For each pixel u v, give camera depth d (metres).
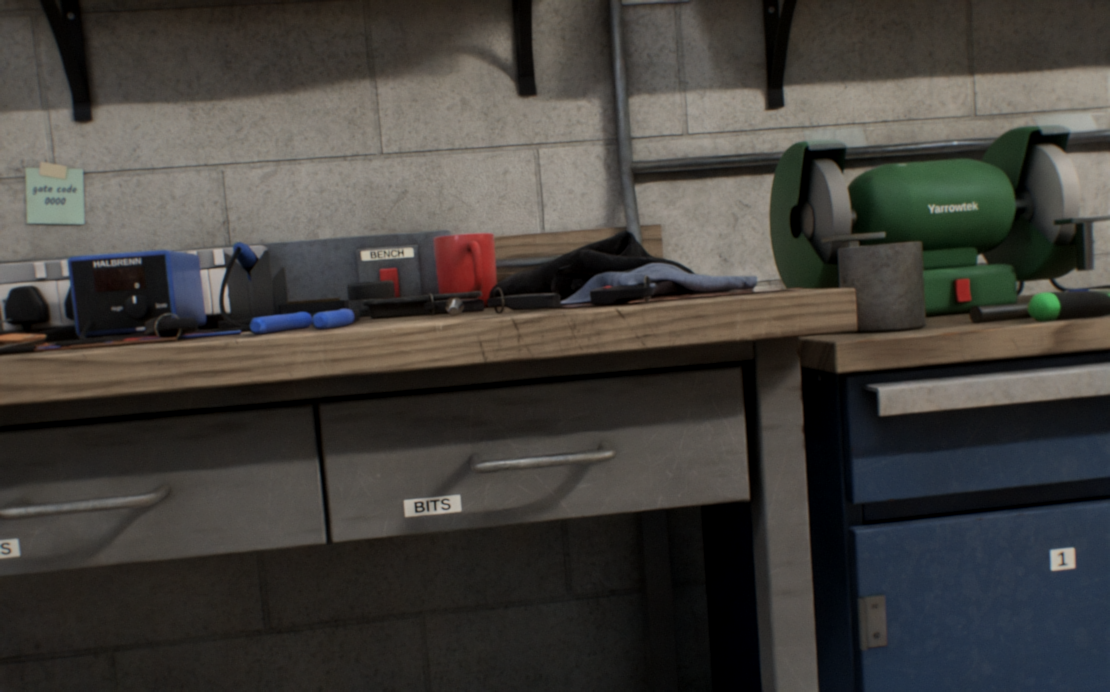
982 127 1.438
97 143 1.308
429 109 1.351
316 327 0.749
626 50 1.374
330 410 0.772
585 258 1.053
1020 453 0.902
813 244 1.132
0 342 0.876
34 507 0.716
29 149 1.300
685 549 1.439
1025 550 0.910
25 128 1.297
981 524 0.904
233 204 1.333
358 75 1.338
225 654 1.378
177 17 1.307
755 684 1.235
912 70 1.421
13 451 0.749
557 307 0.828
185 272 1.097
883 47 1.413
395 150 1.351
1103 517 0.916
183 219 1.327
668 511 1.432
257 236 1.339
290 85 1.329
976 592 0.908
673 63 1.383
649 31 1.376
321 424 0.773
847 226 1.074
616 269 1.059
